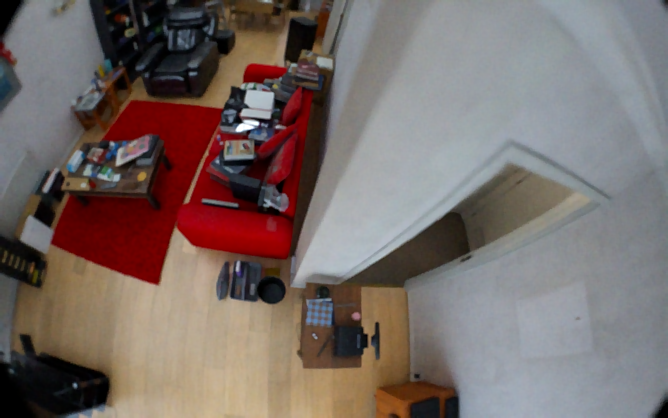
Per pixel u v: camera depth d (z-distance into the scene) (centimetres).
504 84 33.1
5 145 72.2
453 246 282.8
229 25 419.4
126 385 112.5
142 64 213.6
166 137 241.3
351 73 167.7
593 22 16.4
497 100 36.4
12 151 83.9
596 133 37.8
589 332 61.5
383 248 105.6
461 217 311.0
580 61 24.4
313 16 541.5
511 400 87.0
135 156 166.9
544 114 37.0
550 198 178.8
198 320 169.0
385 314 219.4
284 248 181.8
